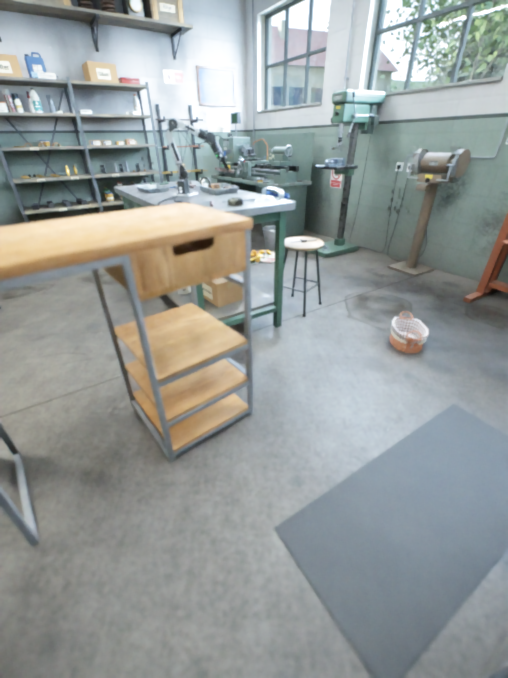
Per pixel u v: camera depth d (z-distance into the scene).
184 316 1.593
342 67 3.661
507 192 2.725
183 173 2.131
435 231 3.329
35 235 0.984
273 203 1.894
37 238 0.952
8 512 1.019
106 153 4.578
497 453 1.424
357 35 3.406
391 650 0.883
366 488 1.293
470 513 1.200
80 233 0.996
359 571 1.046
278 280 2.210
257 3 4.450
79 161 4.453
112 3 3.735
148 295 1.010
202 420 1.544
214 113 5.100
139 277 0.968
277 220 2.010
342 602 0.977
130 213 1.264
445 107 2.923
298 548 1.108
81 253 0.841
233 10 4.622
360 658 0.872
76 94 4.124
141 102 4.481
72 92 3.750
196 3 4.361
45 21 3.699
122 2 3.868
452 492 1.272
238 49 4.879
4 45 3.614
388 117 3.388
